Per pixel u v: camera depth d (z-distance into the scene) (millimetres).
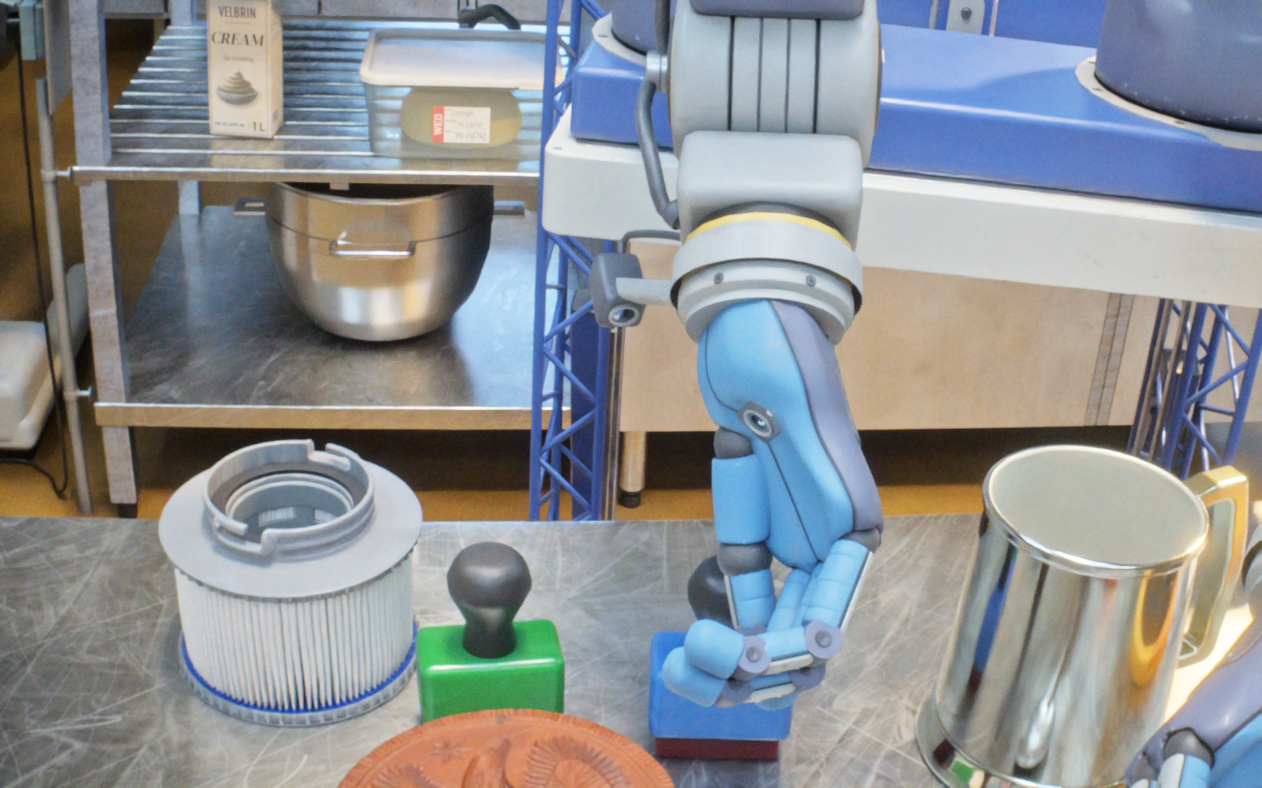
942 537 768
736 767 597
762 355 495
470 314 2410
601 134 795
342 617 579
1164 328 1292
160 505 2167
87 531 685
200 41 2435
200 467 2275
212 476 599
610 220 792
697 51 536
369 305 2169
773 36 538
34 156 3367
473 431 2473
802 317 504
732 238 507
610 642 663
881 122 788
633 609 687
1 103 3678
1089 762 573
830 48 537
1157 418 1276
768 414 501
